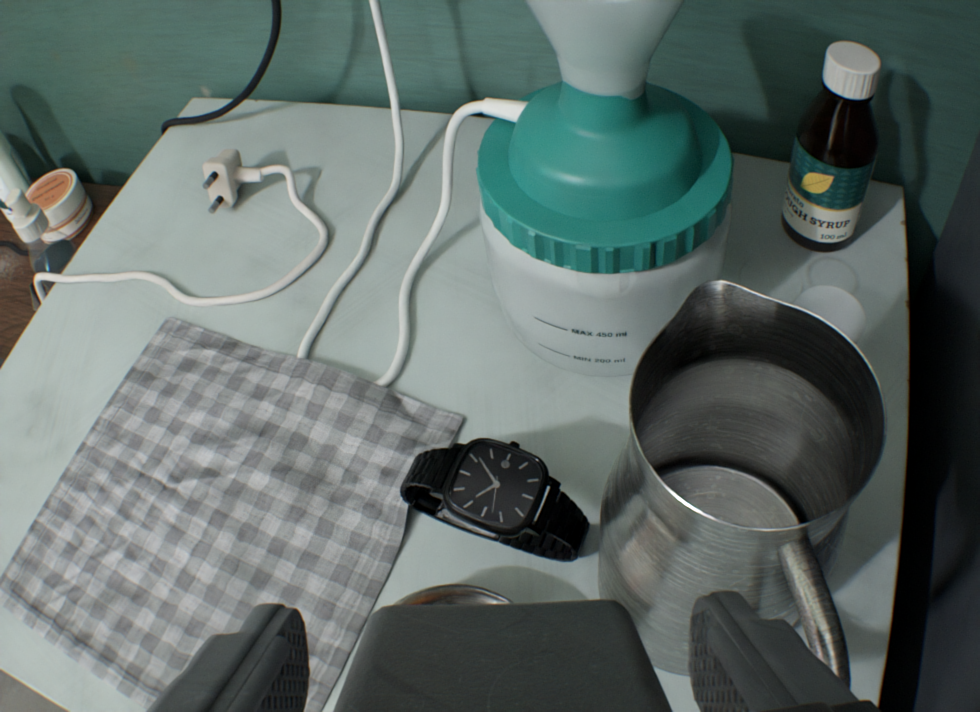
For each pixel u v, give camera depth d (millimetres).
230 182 515
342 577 369
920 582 384
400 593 363
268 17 550
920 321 505
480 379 426
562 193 340
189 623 362
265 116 588
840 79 358
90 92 678
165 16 575
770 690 126
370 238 489
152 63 624
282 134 571
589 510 375
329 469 404
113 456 424
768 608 249
